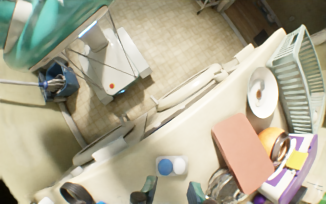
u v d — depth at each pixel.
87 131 0.896
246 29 1.504
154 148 0.183
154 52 1.160
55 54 0.193
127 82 0.853
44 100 0.581
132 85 0.984
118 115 0.995
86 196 0.115
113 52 0.863
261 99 0.237
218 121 0.215
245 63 0.276
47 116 0.558
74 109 0.899
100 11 0.220
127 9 1.174
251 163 0.147
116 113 0.994
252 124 0.231
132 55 0.955
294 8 1.246
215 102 0.219
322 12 0.745
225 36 1.382
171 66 1.173
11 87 0.256
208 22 1.362
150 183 0.095
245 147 0.168
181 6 1.323
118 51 0.872
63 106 0.827
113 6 1.145
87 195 0.120
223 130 0.191
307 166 0.113
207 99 0.222
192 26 1.301
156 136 0.194
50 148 0.421
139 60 0.961
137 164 0.171
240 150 0.165
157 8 1.251
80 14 0.177
